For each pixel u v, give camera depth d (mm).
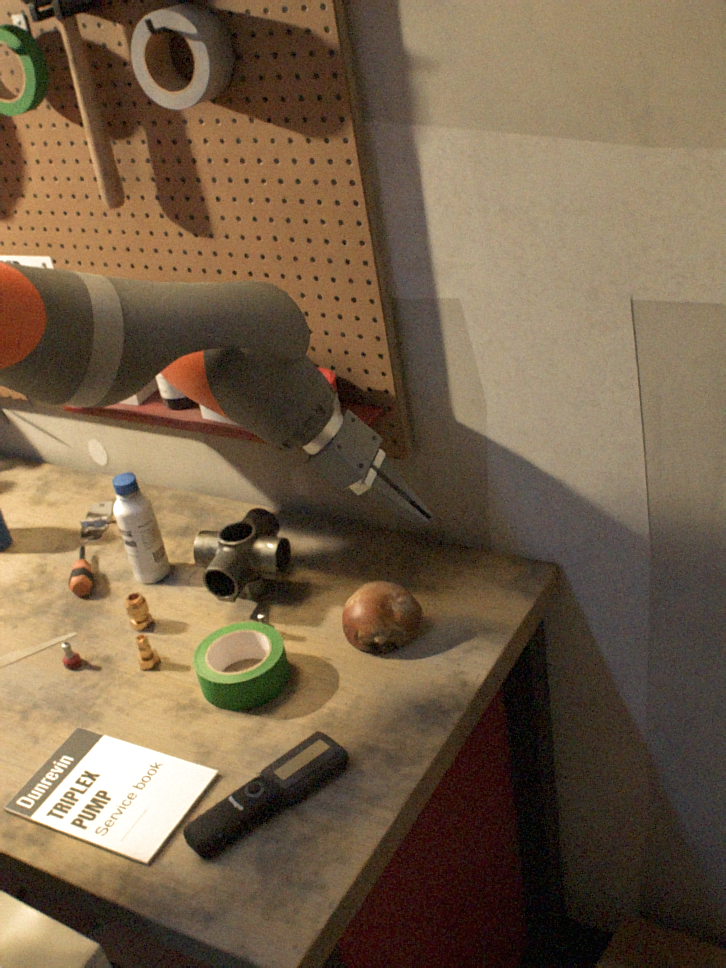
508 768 1668
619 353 1292
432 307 1388
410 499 1359
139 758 1303
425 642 1412
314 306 1447
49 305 1039
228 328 1162
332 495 1654
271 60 1279
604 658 1562
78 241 1595
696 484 1336
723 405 1262
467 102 1216
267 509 1726
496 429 1440
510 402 1407
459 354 1406
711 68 1068
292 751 1249
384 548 1595
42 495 1867
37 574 1670
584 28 1108
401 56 1224
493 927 1731
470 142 1241
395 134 1281
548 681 1641
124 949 1305
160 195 1473
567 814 1785
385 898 1360
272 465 1683
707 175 1129
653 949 1735
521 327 1339
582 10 1099
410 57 1220
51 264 1648
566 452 1405
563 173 1206
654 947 1738
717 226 1153
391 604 1403
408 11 1191
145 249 1539
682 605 1444
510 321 1342
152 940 1246
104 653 1488
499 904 1737
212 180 1417
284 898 1112
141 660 1444
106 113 1442
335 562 1584
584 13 1100
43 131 1513
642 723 1593
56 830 1230
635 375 1297
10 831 1240
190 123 1385
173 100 1308
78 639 1522
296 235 1400
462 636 1411
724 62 1059
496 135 1221
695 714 1535
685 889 1745
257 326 1181
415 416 1496
